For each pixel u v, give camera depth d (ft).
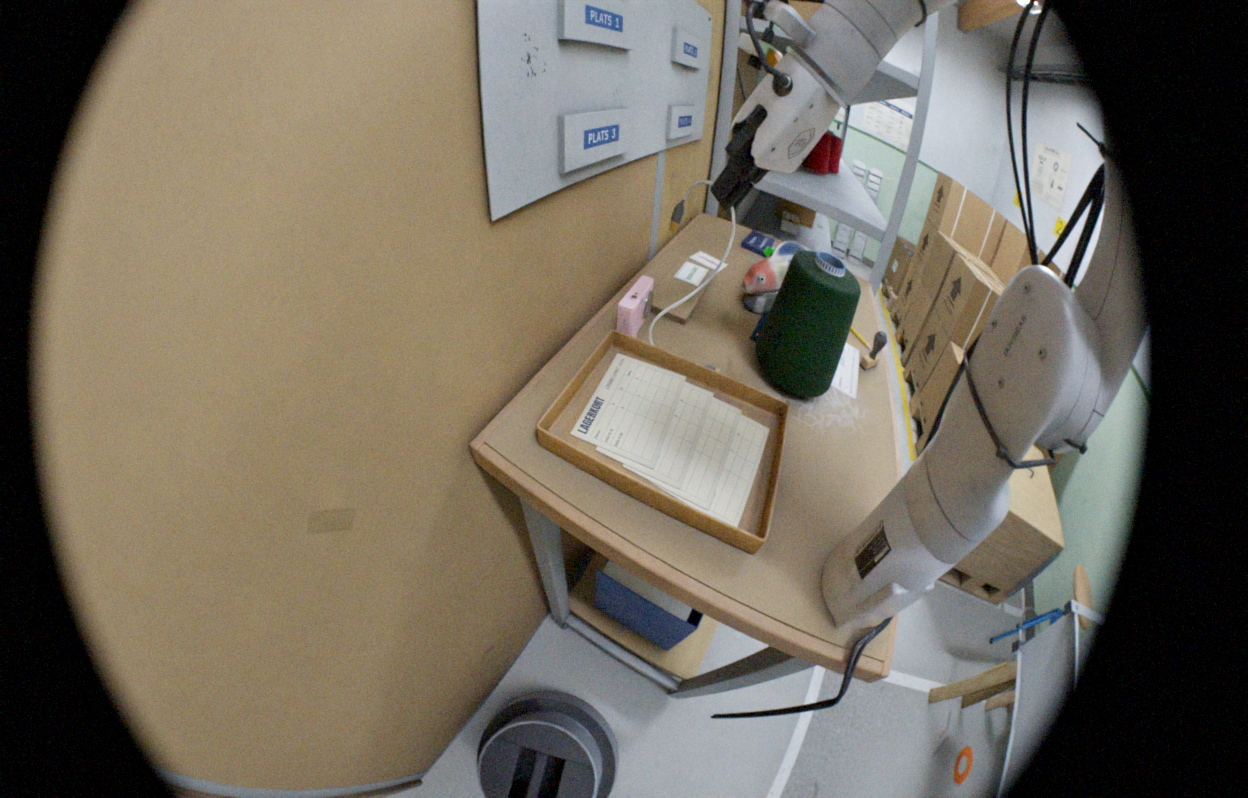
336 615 0.896
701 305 2.011
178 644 0.279
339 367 0.760
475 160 0.921
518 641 2.916
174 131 0.208
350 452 0.857
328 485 0.804
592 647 3.231
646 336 1.794
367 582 1.022
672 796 1.990
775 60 0.771
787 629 0.819
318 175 0.546
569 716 2.261
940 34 4.190
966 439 0.427
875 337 1.566
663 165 2.098
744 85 3.474
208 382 0.431
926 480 0.542
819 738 2.115
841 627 0.757
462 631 1.818
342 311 0.724
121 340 0.207
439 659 1.660
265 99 0.361
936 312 5.050
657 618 2.348
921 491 0.551
